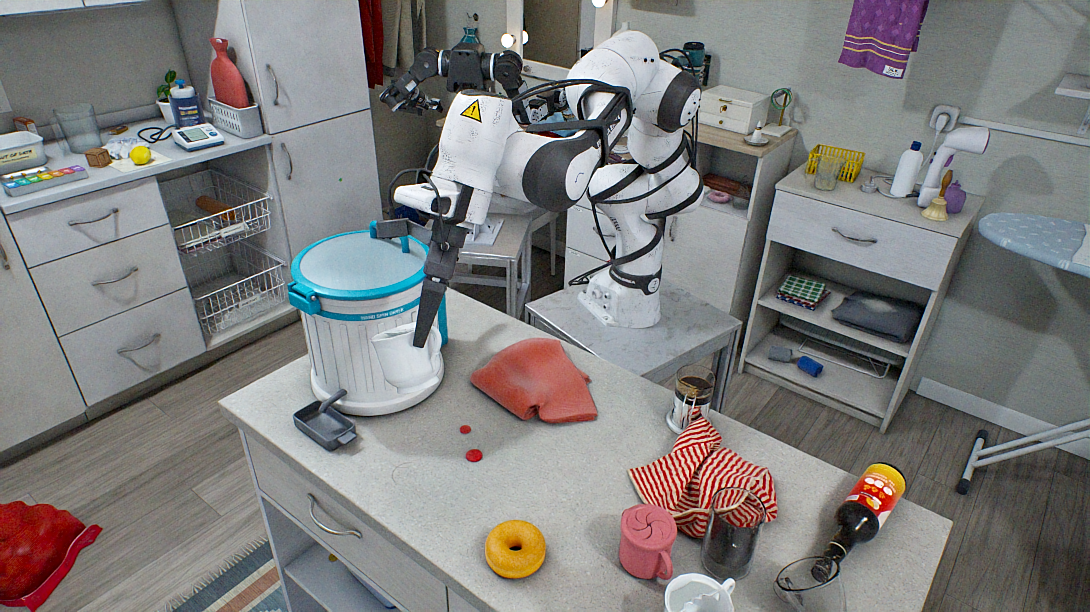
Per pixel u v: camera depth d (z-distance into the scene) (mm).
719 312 1777
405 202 909
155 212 2514
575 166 952
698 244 2888
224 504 2331
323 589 1606
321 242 1364
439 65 2639
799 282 2858
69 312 2405
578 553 1102
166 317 2687
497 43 3551
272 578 2094
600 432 1338
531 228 3215
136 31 2738
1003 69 2313
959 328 2736
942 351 2813
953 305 2714
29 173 2351
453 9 3637
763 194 2738
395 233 951
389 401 1346
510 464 1260
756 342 3032
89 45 2632
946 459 2613
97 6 2337
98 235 2391
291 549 1650
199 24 2739
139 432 2608
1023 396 2697
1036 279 2506
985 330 2681
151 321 2646
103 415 2680
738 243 2772
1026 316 2575
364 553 1286
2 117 2502
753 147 2593
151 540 2204
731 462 1229
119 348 2586
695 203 1547
